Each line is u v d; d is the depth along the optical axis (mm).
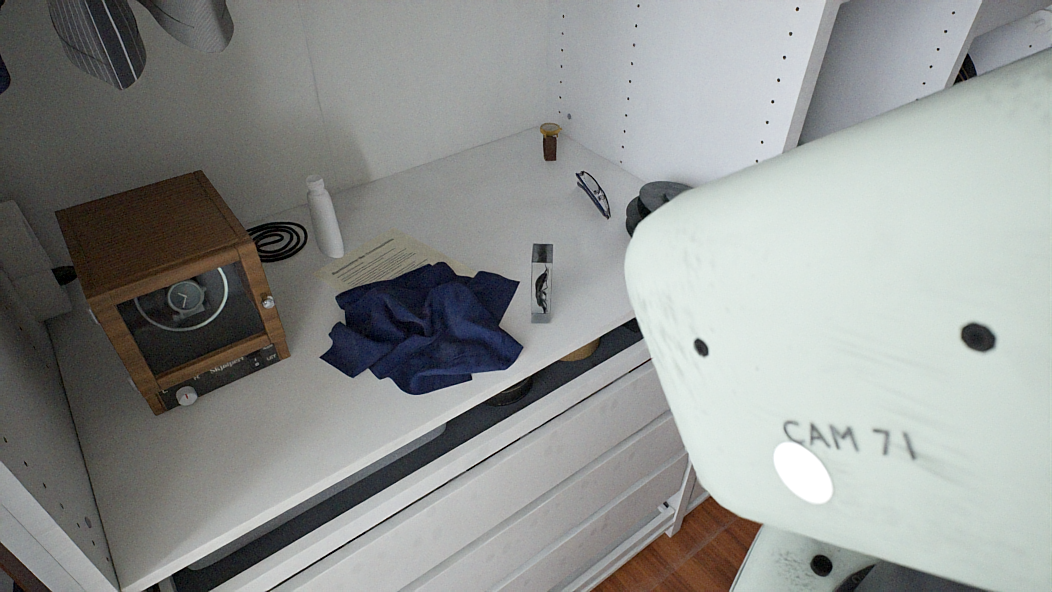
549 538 1203
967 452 78
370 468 853
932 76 1209
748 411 109
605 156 1285
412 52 1123
